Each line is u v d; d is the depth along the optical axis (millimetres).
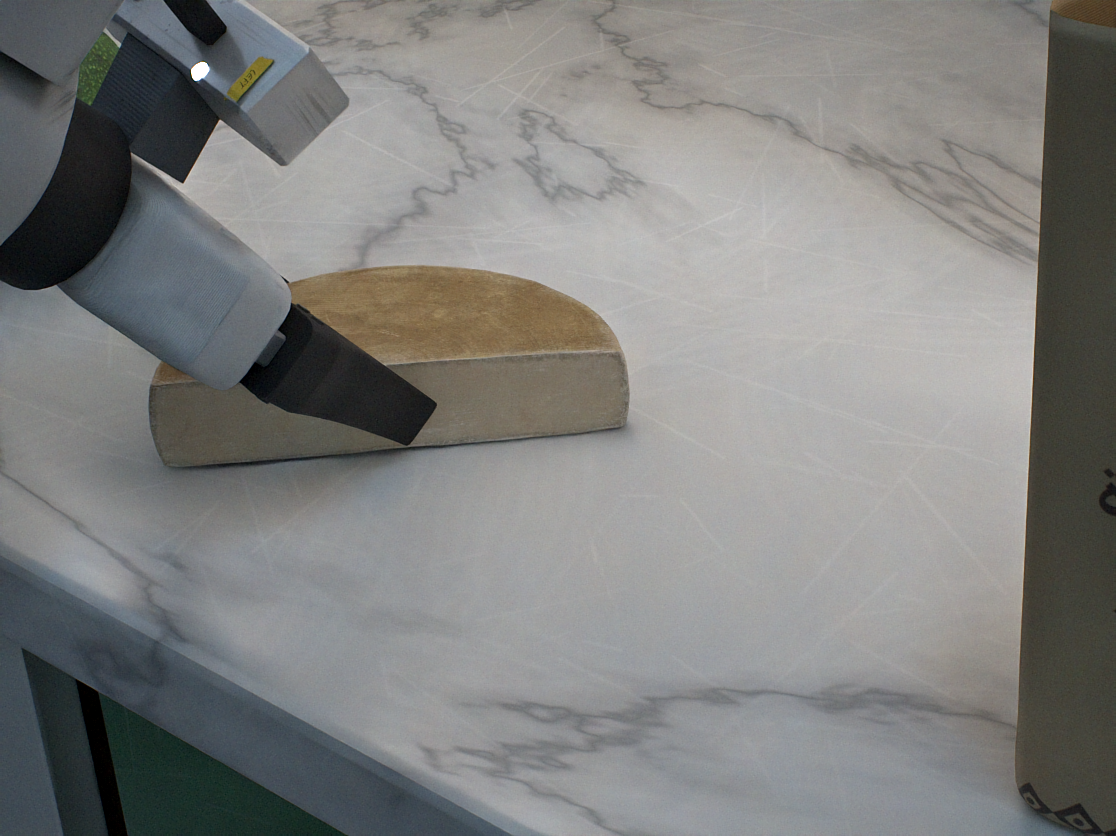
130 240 625
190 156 647
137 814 771
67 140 611
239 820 727
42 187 579
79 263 626
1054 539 521
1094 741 542
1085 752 545
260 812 716
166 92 630
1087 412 501
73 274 628
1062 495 514
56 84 567
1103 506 509
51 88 575
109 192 622
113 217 625
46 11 555
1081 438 505
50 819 803
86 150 616
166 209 624
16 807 817
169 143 640
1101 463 505
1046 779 555
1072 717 542
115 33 670
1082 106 467
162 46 633
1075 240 482
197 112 639
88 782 803
